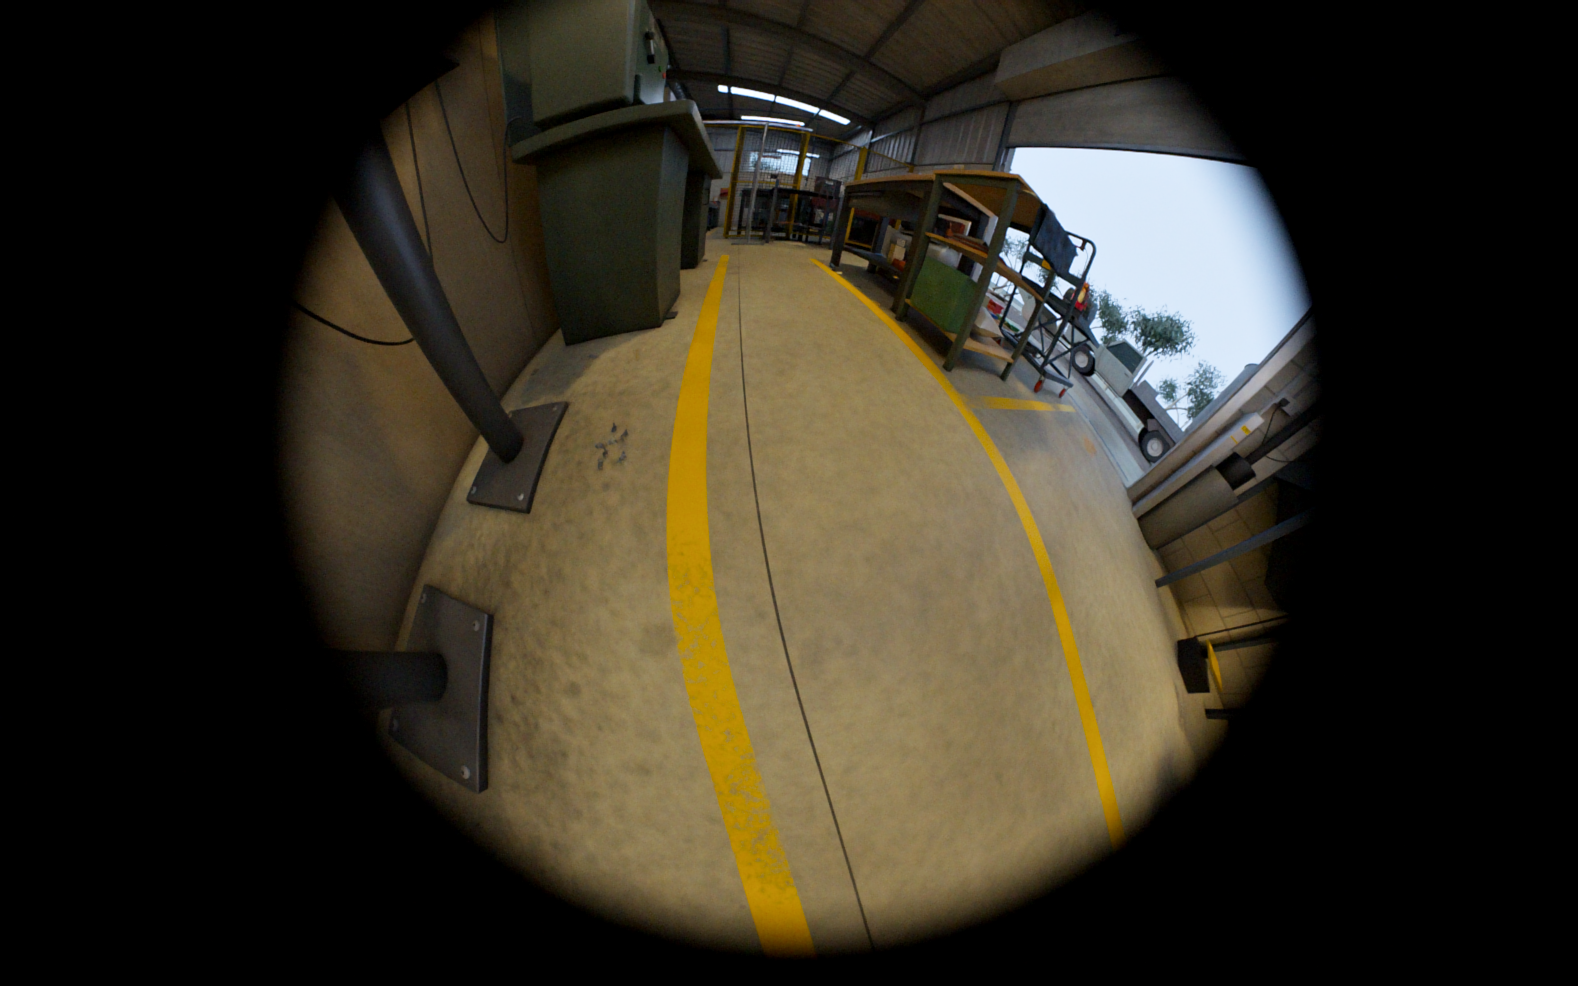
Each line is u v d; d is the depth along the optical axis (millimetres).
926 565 370
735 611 293
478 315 247
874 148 2672
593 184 283
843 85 1146
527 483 298
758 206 2741
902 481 489
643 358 642
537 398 472
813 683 224
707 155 564
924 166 1901
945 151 1406
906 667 239
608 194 335
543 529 273
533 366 566
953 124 973
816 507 430
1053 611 257
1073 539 396
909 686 213
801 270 1541
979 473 533
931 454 551
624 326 717
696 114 230
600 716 100
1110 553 335
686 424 505
